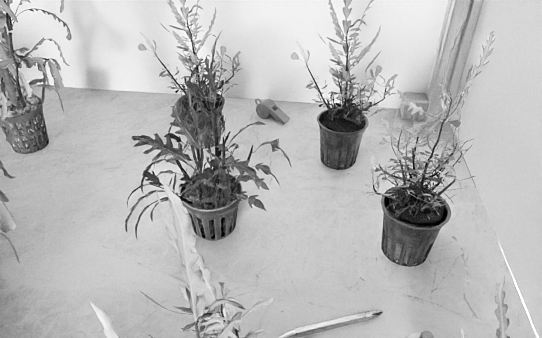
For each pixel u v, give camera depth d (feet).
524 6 1.248
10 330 1.050
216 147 1.204
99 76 2.052
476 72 0.969
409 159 1.023
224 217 1.263
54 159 1.622
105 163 1.605
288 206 1.422
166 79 2.019
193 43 1.496
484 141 1.465
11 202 1.425
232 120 1.865
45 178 1.529
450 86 1.774
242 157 1.644
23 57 1.512
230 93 2.022
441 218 1.143
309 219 1.373
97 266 1.212
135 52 1.959
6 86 1.406
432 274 1.200
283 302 1.122
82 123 1.834
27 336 1.037
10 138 1.115
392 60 1.840
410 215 1.128
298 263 1.227
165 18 1.852
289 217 1.380
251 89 1.997
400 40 1.787
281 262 1.230
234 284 1.166
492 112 1.417
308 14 1.771
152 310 1.099
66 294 1.135
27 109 1.598
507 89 1.318
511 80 1.296
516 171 1.220
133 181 1.520
